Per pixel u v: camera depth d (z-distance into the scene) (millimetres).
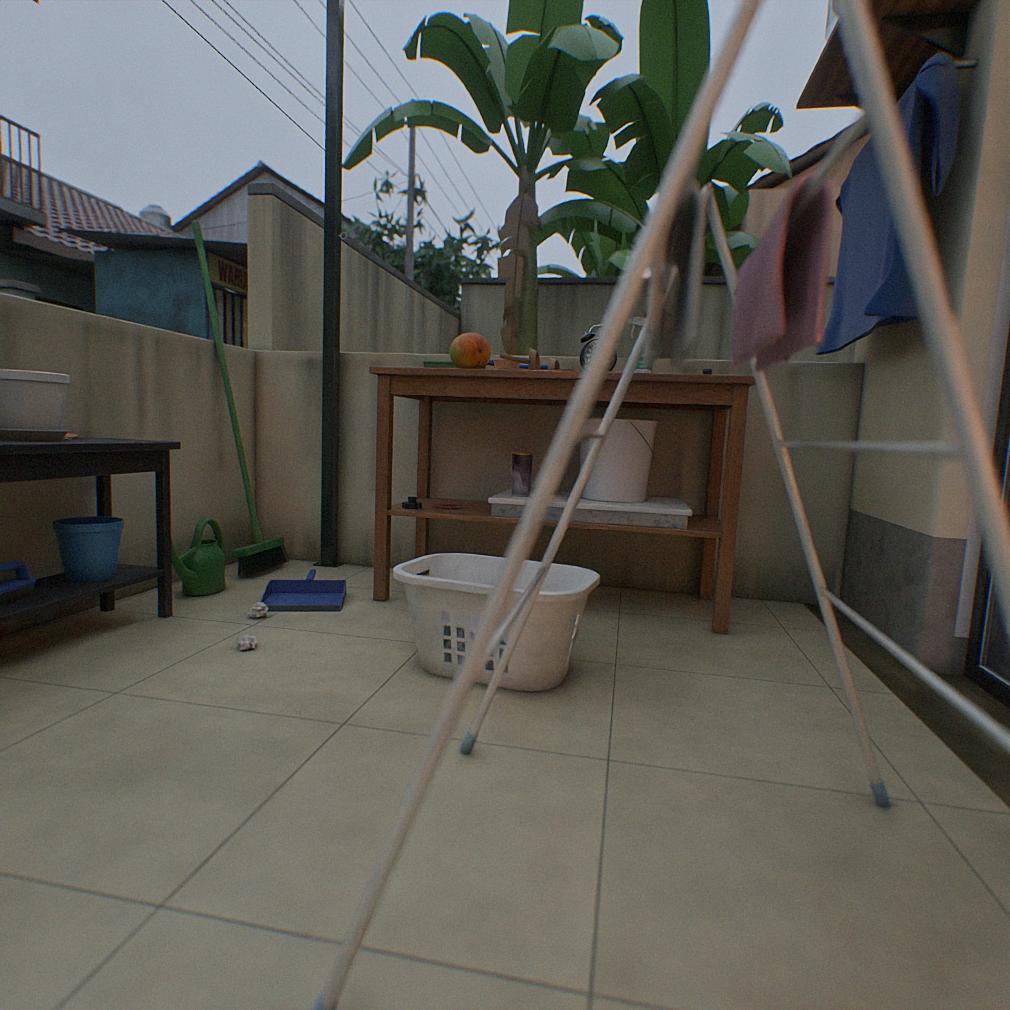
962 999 684
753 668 1658
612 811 1001
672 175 467
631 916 783
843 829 979
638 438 2067
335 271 2499
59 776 1032
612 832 948
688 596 2386
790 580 2357
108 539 1688
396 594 2238
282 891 800
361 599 2155
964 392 429
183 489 2291
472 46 4625
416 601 1490
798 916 795
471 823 955
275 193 2735
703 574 2339
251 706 1314
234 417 2424
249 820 939
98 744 1137
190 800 982
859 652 1822
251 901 781
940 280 427
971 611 1650
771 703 1440
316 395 2637
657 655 1726
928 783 1124
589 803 1020
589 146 5489
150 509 2139
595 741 1227
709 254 5320
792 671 1648
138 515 2088
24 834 887
